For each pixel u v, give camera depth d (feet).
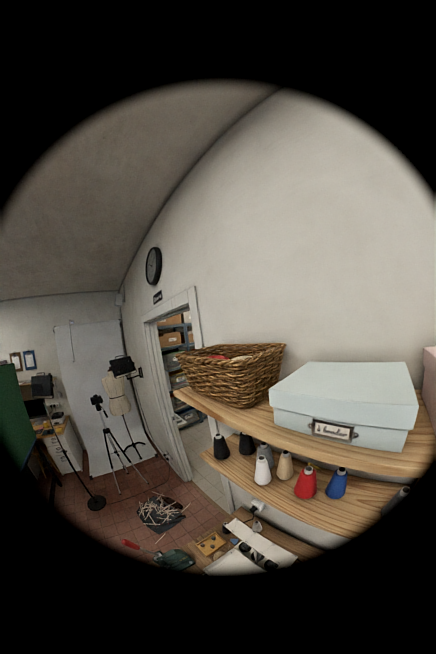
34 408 4.821
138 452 6.691
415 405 0.324
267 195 1.408
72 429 6.159
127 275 6.889
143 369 6.082
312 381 0.857
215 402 1.355
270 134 1.134
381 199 0.674
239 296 1.911
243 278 1.831
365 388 0.594
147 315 4.585
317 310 1.262
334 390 0.680
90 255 4.540
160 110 1.008
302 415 0.746
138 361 6.629
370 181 0.680
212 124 1.419
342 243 1.009
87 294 7.938
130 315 6.848
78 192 1.982
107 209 2.840
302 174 1.076
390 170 0.517
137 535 2.297
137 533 2.377
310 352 1.345
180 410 9.385
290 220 1.297
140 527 2.652
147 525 2.755
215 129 1.523
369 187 0.706
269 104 0.940
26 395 4.880
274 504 0.937
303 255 1.279
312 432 0.692
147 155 1.805
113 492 3.999
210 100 0.971
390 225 0.691
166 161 2.056
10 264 2.657
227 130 1.553
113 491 4.054
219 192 1.917
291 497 0.968
